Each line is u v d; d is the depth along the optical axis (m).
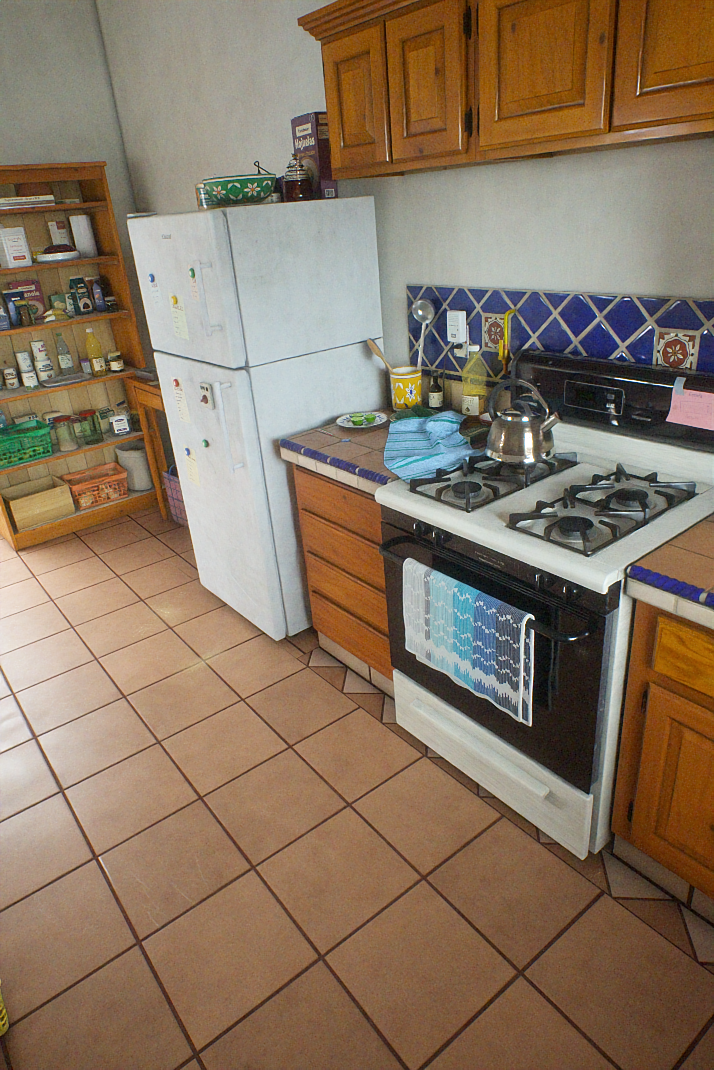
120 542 3.986
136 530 4.123
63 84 3.803
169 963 1.702
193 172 3.560
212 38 3.057
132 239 2.676
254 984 1.640
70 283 3.932
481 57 1.684
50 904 1.878
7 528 3.925
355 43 1.984
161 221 2.435
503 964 1.636
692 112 1.361
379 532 2.191
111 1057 1.517
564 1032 1.492
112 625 3.166
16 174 3.441
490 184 2.177
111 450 4.555
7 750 2.457
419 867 1.895
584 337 2.085
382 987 1.610
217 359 2.446
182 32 3.223
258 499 2.600
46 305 4.054
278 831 2.043
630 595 1.482
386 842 1.980
